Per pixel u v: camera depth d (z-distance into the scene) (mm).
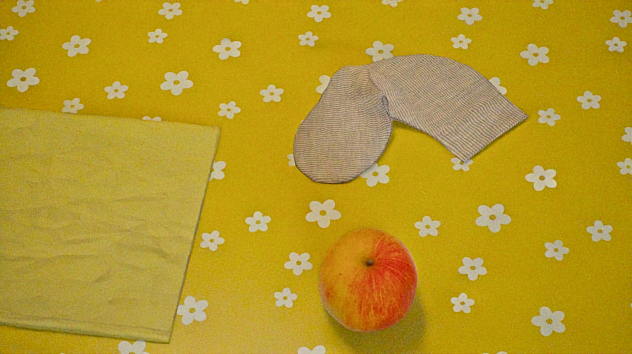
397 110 1074
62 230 1022
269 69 1120
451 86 1098
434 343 957
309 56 1128
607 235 1008
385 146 1061
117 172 1054
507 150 1060
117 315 975
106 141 1073
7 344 968
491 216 1022
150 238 1015
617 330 958
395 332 963
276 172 1054
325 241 1013
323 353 955
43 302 983
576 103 1087
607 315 966
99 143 1072
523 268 993
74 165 1060
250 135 1078
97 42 1145
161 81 1116
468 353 951
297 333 965
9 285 993
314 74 1115
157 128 1075
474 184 1041
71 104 1104
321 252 1007
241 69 1121
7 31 1157
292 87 1107
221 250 1011
